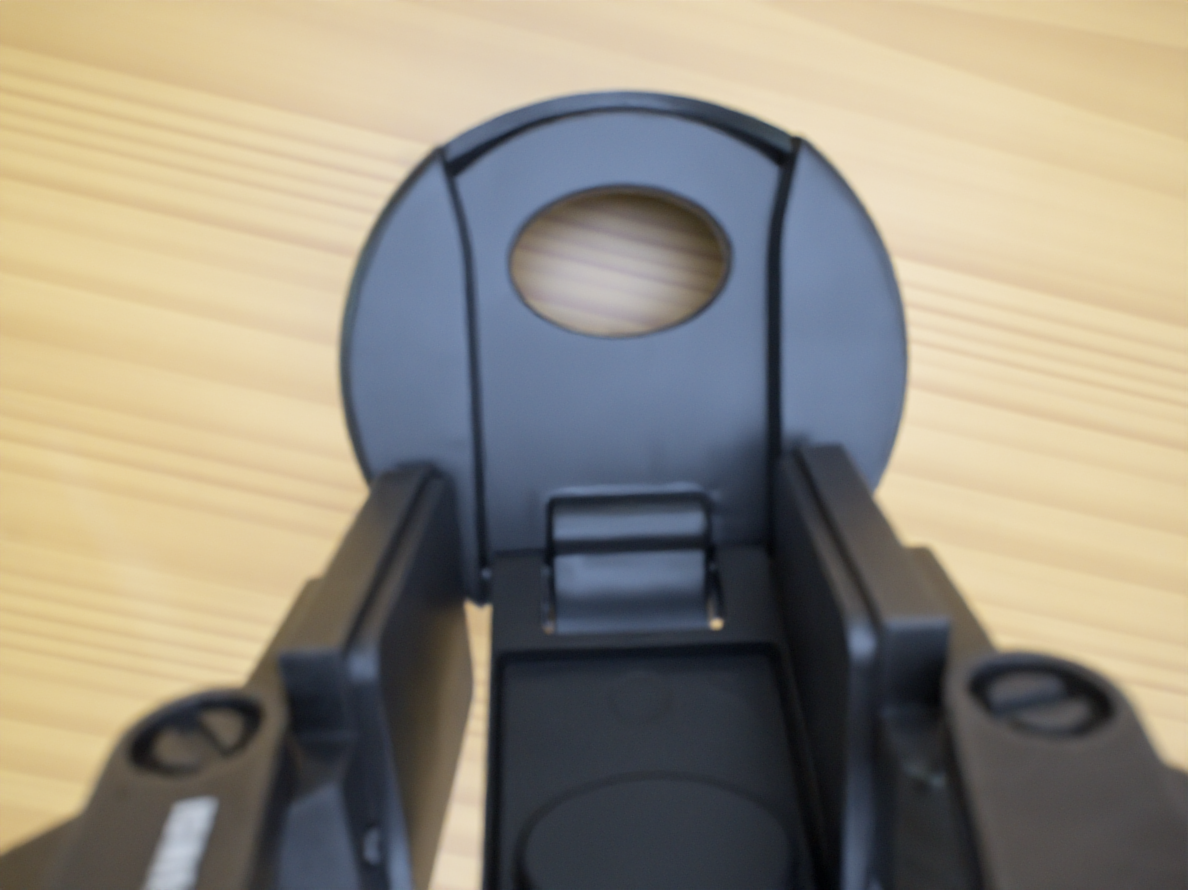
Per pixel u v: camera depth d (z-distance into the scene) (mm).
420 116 144
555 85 144
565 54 143
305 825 70
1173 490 155
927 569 95
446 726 101
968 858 59
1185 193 148
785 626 108
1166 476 155
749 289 117
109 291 147
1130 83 146
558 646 108
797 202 110
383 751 79
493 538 121
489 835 92
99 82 143
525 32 143
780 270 112
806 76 145
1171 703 161
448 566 107
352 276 111
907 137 146
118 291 147
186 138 144
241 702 74
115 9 141
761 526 121
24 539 153
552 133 114
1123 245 149
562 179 115
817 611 88
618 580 117
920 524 155
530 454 120
